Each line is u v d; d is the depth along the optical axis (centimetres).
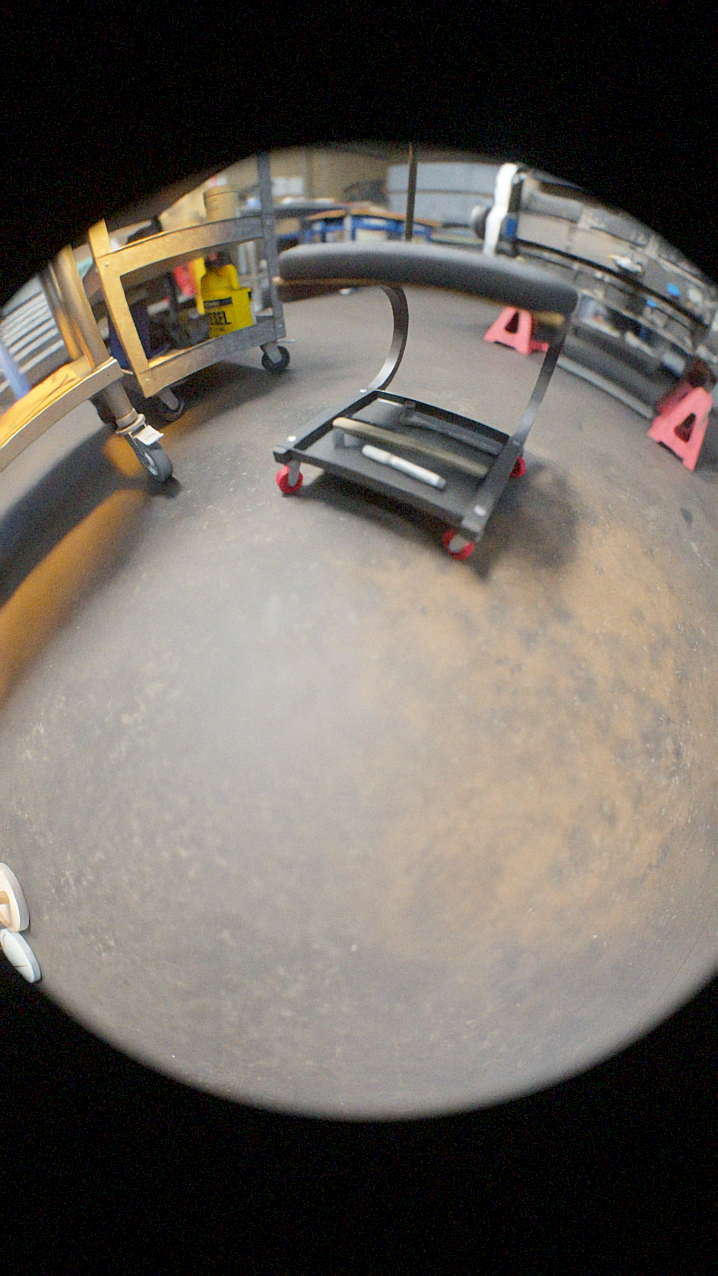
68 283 13.8
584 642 43.2
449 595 46.0
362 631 43.3
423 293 191.8
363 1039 18.8
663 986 15.2
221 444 63.1
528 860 30.5
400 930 27.2
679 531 57.5
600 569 49.6
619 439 75.2
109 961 19.6
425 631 43.5
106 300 28.7
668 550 53.8
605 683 40.4
